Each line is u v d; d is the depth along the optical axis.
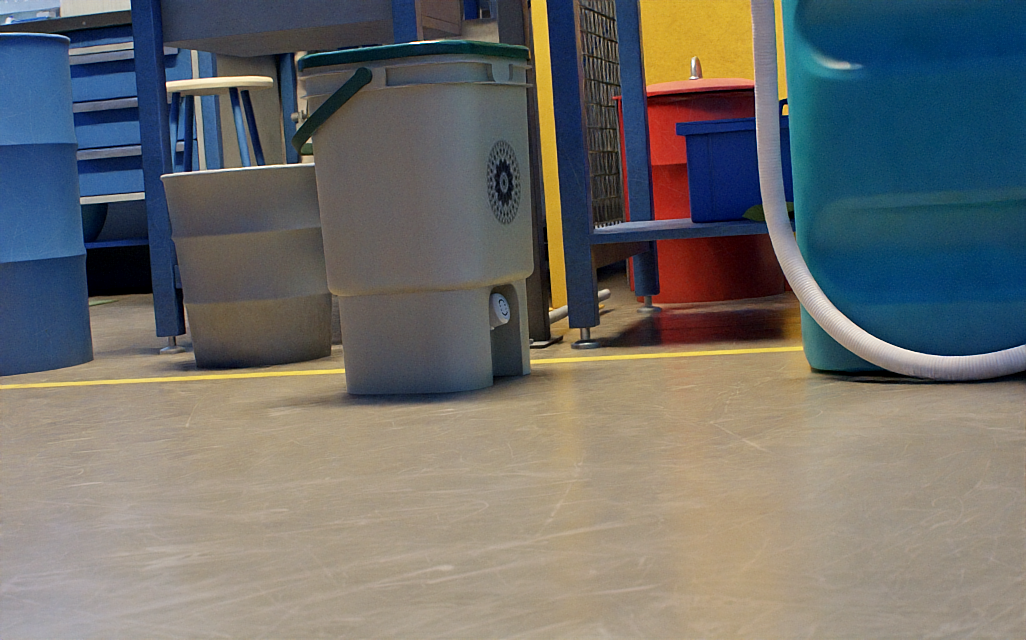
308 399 2.222
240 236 2.691
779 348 2.427
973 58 1.946
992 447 1.489
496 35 4.312
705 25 3.716
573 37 2.594
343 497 1.479
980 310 1.965
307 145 2.261
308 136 2.195
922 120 1.978
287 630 1.031
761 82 2.074
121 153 5.099
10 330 2.865
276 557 1.246
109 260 5.959
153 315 4.240
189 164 4.542
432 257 2.167
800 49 2.073
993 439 1.530
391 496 1.468
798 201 2.113
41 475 1.719
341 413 2.054
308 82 2.214
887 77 1.995
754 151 2.745
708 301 3.391
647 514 1.311
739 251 3.390
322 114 2.179
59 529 1.413
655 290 3.217
